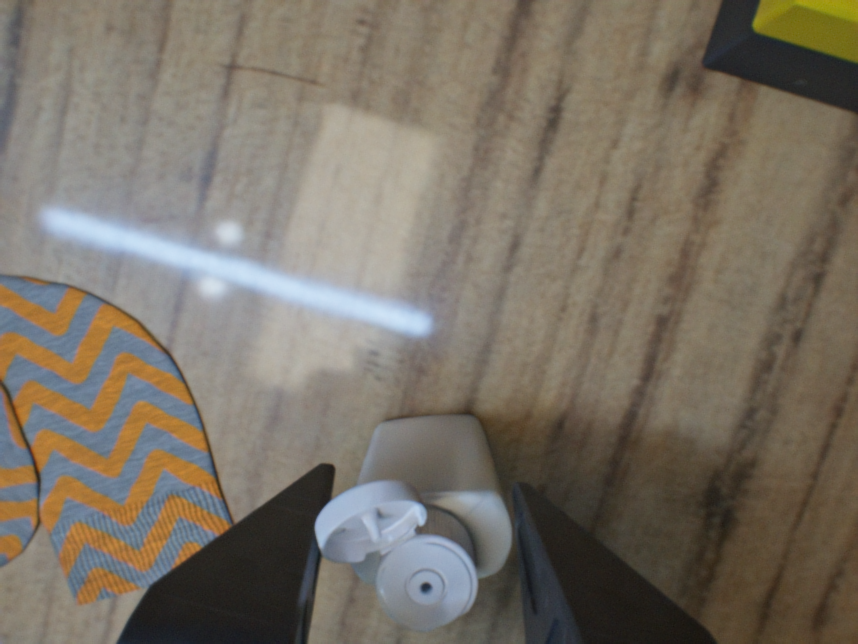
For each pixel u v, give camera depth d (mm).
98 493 221
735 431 216
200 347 216
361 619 227
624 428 217
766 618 225
